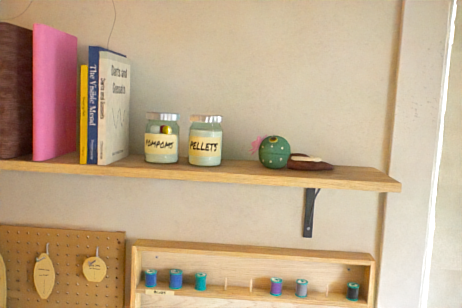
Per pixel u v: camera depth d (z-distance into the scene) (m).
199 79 1.061
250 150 0.970
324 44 1.040
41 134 0.890
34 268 1.086
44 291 1.091
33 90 0.880
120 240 1.088
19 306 1.119
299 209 1.085
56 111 0.948
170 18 1.048
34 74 0.873
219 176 0.869
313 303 1.048
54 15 1.059
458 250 1.079
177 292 1.059
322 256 1.044
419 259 1.068
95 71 0.871
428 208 1.054
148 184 1.094
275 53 1.047
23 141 0.949
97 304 1.135
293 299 1.049
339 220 1.084
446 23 1.006
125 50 1.061
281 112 1.061
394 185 0.857
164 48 1.056
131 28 1.054
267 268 1.098
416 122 1.033
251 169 0.931
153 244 1.067
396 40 1.032
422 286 1.098
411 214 1.057
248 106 1.063
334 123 1.059
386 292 1.080
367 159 1.065
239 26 1.043
